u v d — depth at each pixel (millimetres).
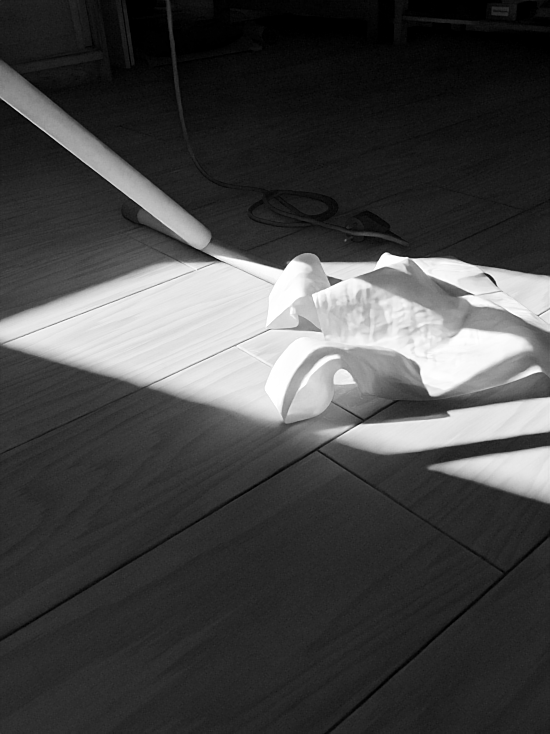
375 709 430
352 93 1802
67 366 778
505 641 465
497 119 1525
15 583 527
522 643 463
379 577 514
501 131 1448
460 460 615
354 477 604
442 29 2549
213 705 438
